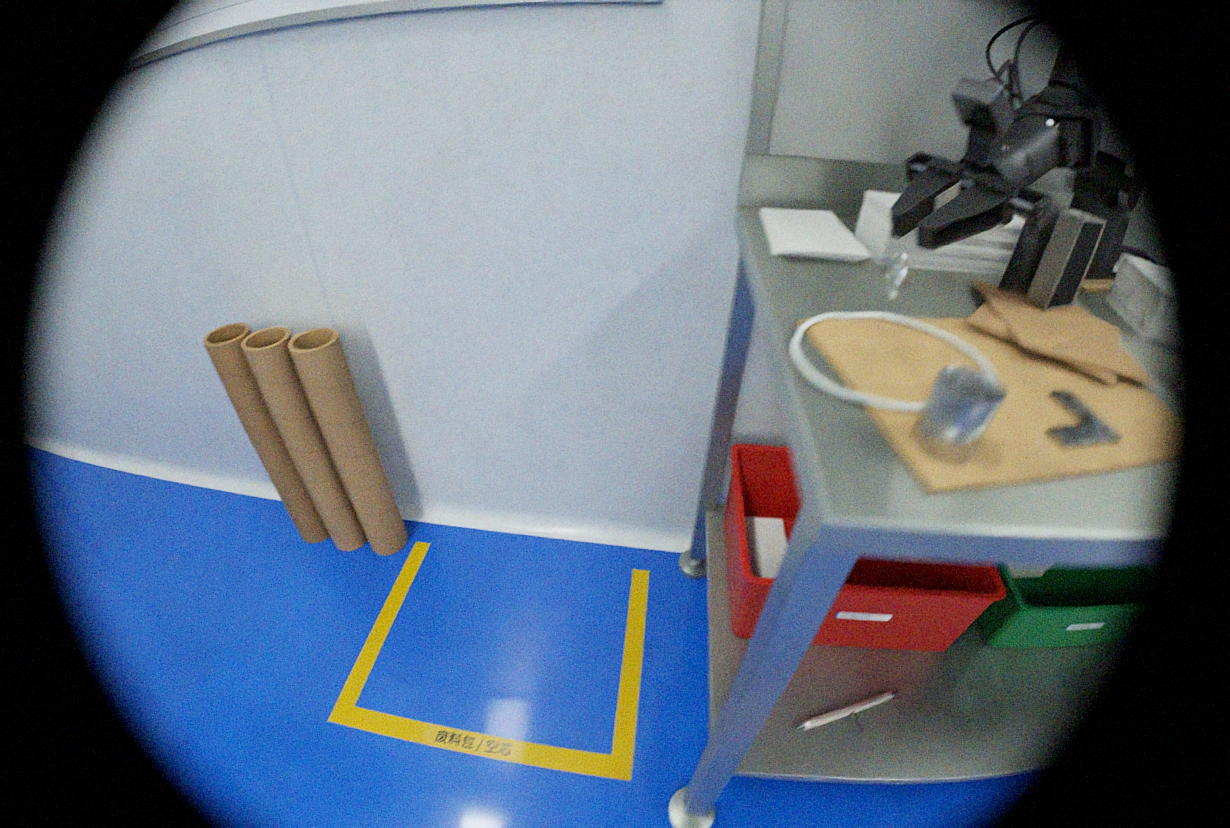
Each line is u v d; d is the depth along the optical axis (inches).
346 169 33.00
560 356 39.67
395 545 48.81
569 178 31.64
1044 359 15.77
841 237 24.41
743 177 28.67
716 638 33.63
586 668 40.32
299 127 31.58
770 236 25.00
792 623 15.18
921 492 11.15
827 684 30.79
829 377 14.97
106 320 44.30
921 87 24.22
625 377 40.00
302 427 40.13
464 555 49.24
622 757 34.78
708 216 31.86
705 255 33.38
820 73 24.72
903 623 30.20
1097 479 11.29
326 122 31.22
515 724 36.62
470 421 45.08
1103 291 21.28
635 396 40.96
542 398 42.41
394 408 45.43
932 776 25.69
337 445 40.34
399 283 37.75
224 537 49.92
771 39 23.79
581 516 50.66
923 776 25.76
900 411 13.40
